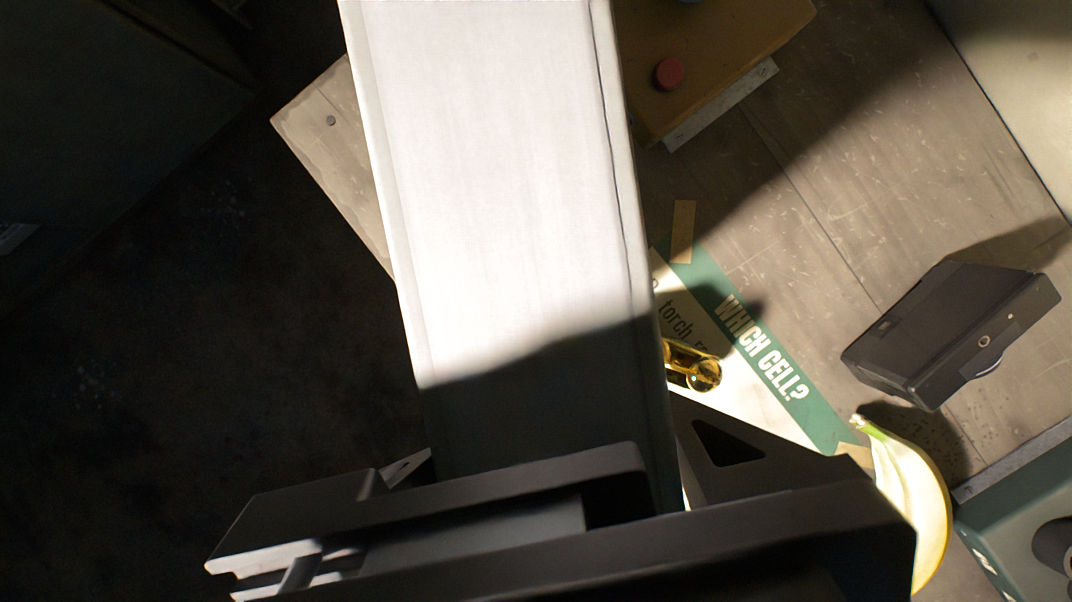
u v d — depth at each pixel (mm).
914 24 388
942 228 406
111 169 1079
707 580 58
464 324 109
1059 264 405
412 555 74
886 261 411
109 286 1384
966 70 390
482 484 81
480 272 107
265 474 1434
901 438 394
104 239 1368
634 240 105
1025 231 403
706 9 347
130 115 987
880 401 426
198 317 1384
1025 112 379
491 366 110
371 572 74
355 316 1362
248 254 1354
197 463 1440
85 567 1501
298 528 85
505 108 103
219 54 1061
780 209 410
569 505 74
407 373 1376
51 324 1407
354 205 426
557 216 105
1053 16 324
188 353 1399
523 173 104
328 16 1265
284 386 1397
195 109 1089
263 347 1386
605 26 100
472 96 103
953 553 440
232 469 1437
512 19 101
